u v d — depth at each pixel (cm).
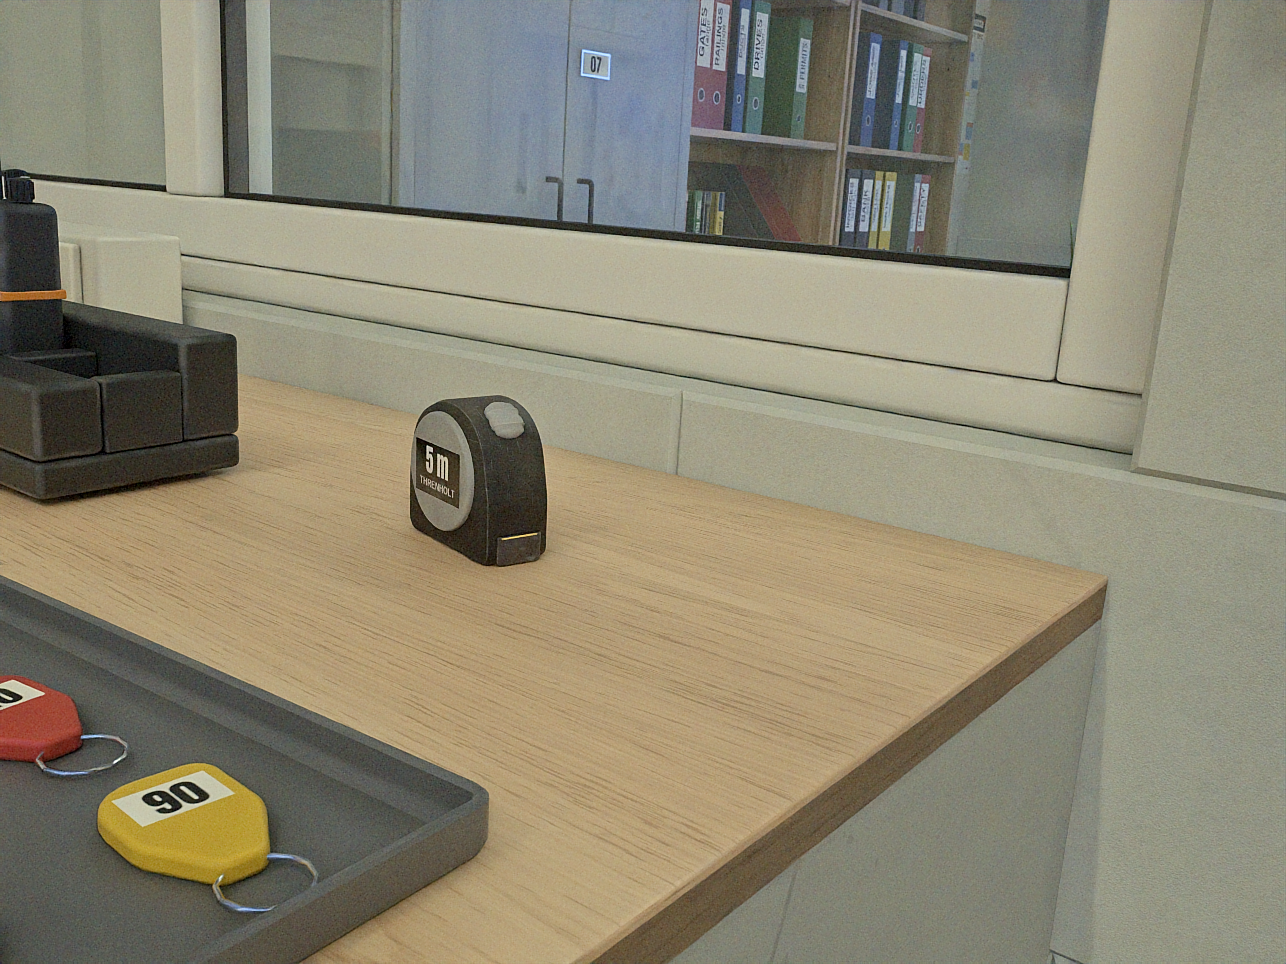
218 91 101.1
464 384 80.3
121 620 44.1
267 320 92.1
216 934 26.1
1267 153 49.8
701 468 69.6
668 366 74.9
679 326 74.1
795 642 45.8
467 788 30.6
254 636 43.3
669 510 62.8
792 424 65.5
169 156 103.1
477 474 51.6
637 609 48.3
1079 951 60.3
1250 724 53.7
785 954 35.4
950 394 64.0
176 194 104.1
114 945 25.6
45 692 35.5
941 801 43.7
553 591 49.8
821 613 49.0
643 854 30.9
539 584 50.5
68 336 67.2
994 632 48.0
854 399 67.5
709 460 69.2
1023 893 55.0
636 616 47.5
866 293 66.0
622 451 73.0
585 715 38.6
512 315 82.1
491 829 31.6
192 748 34.1
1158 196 56.3
